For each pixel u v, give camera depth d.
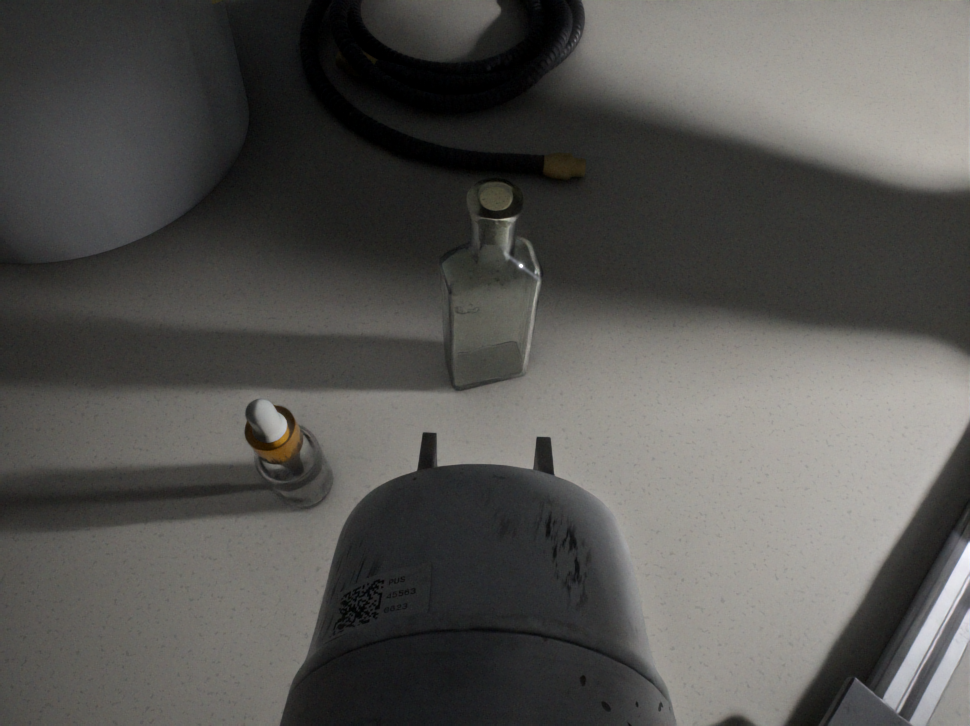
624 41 0.511
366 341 0.366
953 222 0.426
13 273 0.382
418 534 0.140
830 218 0.424
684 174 0.440
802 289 0.394
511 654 0.103
